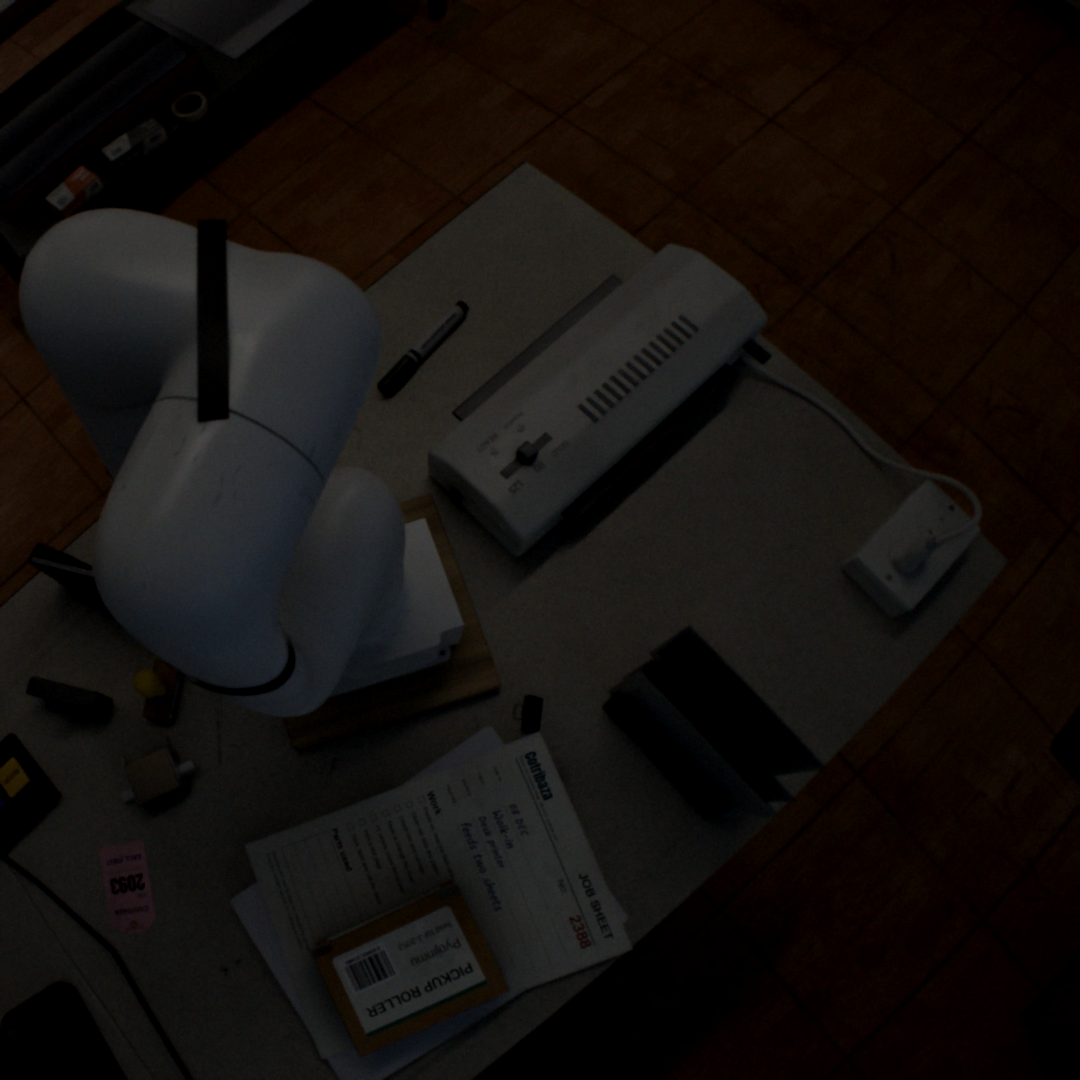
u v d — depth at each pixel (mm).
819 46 1689
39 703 822
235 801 749
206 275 288
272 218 1956
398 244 1850
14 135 1847
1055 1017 1083
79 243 302
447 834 686
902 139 1582
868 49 1652
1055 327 1401
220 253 291
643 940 1397
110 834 772
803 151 1642
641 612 693
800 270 1587
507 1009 649
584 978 639
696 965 1362
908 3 1648
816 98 1661
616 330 683
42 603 847
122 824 771
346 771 729
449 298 809
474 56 1928
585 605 708
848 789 1355
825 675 639
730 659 664
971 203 1506
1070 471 1340
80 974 749
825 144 1631
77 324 307
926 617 624
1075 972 1124
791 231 1610
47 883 777
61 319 309
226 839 743
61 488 1927
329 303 287
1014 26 1554
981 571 617
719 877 1386
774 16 1739
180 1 1942
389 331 817
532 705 691
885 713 1364
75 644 827
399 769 718
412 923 634
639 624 692
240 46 1844
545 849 662
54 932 764
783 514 677
